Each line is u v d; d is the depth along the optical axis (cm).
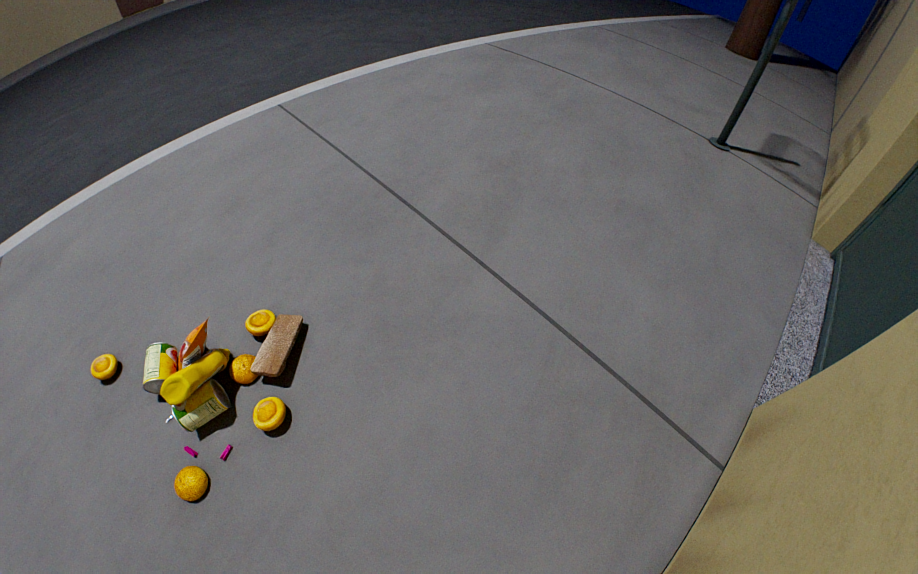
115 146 147.9
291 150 129.2
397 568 54.1
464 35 240.5
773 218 117.1
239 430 66.8
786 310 90.1
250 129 141.3
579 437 69.1
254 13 333.3
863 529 23.9
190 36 291.5
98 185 120.0
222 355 69.4
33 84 284.5
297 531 56.5
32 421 60.8
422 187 115.1
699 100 183.9
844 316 74.1
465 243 100.3
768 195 126.7
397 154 127.0
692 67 228.7
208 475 60.6
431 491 62.5
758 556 36.0
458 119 144.8
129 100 188.6
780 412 59.0
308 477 62.6
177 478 56.6
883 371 36.5
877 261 71.0
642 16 363.0
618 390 75.4
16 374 67.3
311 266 93.8
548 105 157.9
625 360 79.8
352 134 136.1
